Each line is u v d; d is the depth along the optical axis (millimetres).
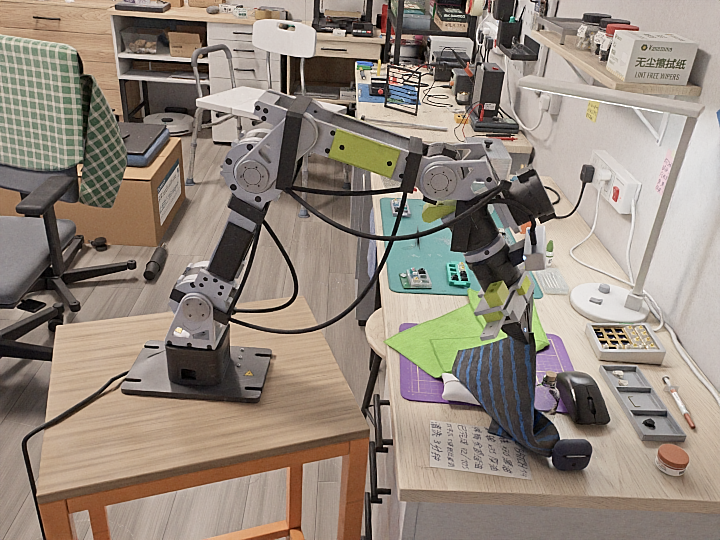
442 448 935
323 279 2834
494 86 2343
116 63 4071
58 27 4073
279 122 798
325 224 3336
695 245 1208
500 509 903
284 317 1191
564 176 1908
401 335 1173
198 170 3897
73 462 859
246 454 890
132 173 2890
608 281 1413
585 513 909
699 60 1228
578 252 1531
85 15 4041
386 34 3937
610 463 932
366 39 3996
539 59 2142
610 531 927
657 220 1190
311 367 1065
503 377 937
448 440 950
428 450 930
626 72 1212
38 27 4071
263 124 4249
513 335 901
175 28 4466
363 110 2450
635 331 1203
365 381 2232
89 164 1970
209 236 3133
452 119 2415
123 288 2668
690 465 939
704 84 1207
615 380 1099
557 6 2051
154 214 2937
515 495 873
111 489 846
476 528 920
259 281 2785
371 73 3021
